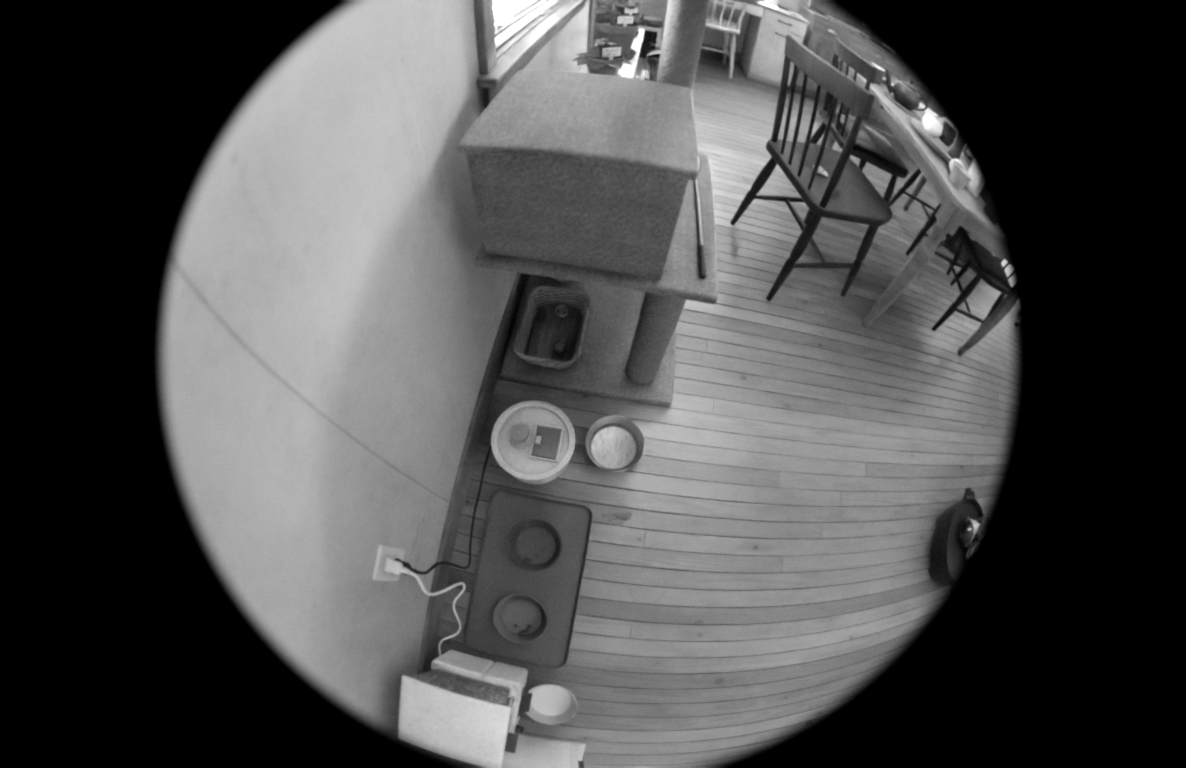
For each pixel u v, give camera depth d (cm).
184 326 18.7
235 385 26.2
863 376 127.3
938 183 84.6
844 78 66.6
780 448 114.0
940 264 165.6
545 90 62.8
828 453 113.3
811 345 132.3
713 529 102.4
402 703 47.8
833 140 165.0
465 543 97.8
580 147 53.2
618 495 106.4
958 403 123.3
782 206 168.4
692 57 64.9
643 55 250.0
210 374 22.6
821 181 109.3
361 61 30.9
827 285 146.7
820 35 191.9
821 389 124.1
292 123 25.3
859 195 108.9
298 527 36.0
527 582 93.7
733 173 177.5
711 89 229.0
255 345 28.7
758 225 160.0
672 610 91.4
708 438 115.0
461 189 71.4
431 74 46.9
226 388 24.9
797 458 112.5
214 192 18.8
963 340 140.4
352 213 40.7
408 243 56.6
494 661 82.2
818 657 80.9
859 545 98.3
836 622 86.3
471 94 62.6
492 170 58.0
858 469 110.6
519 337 116.9
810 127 91.2
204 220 18.6
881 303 124.4
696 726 72.5
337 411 44.7
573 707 74.8
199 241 18.7
